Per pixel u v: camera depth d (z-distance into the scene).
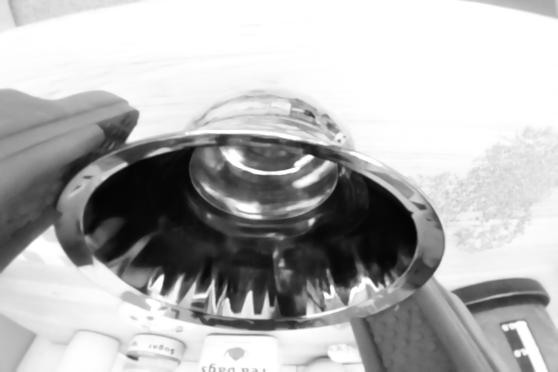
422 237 0.054
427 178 0.157
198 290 0.086
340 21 0.102
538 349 0.180
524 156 0.143
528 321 0.205
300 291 0.089
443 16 0.097
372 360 0.061
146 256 0.079
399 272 0.066
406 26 0.102
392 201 0.059
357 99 0.127
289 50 0.112
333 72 0.118
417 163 0.151
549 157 0.143
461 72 0.114
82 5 0.715
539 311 0.216
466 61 0.111
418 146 0.144
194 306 0.081
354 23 0.102
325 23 0.103
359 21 0.102
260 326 0.083
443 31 0.102
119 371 0.426
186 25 0.103
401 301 0.068
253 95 0.089
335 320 0.078
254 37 0.108
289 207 0.135
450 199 0.168
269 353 0.306
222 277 0.093
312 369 0.385
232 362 0.295
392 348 0.062
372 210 0.079
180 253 0.090
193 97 0.127
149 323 0.275
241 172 0.149
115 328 0.352
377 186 0.064
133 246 0.075
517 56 0.106
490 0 0.218
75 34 0.102
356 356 0.363
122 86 0.122
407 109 0.129
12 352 0.403
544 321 0.206
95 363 0.333
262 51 0.112
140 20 0.101
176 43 0.109
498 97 0.122
